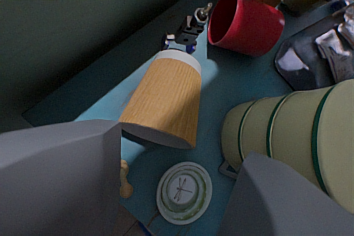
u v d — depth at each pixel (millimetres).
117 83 249
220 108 312
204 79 303
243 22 244
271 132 201
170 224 267
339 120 155
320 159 150
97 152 57
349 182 155
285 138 184
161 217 262
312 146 157
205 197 272
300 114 178
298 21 405
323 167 149
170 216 248
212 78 309
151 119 166
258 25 252
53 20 152
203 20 201
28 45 154
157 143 266
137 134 248
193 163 261
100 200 66
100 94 240
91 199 61
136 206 250
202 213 262
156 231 258
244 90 334
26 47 155
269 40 271
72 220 54
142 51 265
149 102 177
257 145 219
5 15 115
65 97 225
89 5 170
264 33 261
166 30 282
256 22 249
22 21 130
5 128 257
